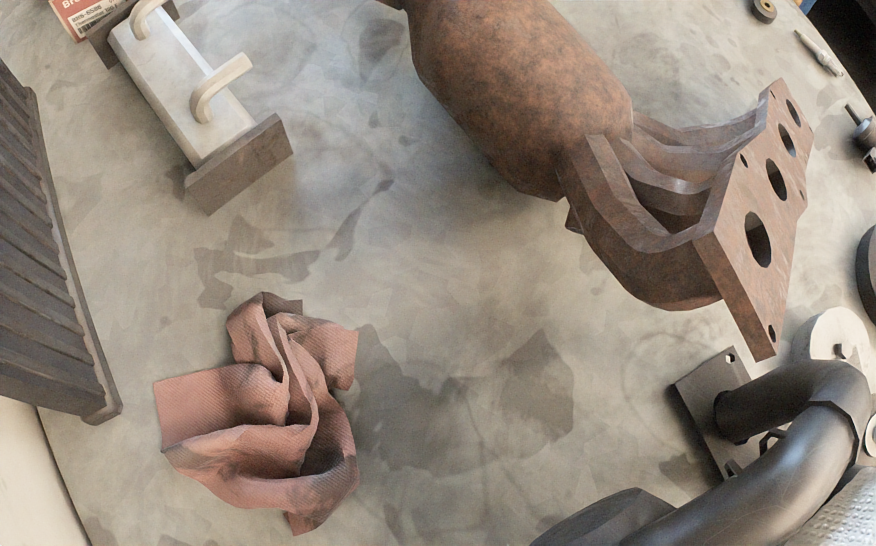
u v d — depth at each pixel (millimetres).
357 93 574
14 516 367
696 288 316
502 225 539
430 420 492
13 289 374
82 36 587
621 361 508
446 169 553
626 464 484
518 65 444
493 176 552
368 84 577
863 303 523
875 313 509
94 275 520
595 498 476
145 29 519
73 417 483
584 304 521
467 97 468
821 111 587
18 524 366
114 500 464
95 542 452
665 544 292
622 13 610
